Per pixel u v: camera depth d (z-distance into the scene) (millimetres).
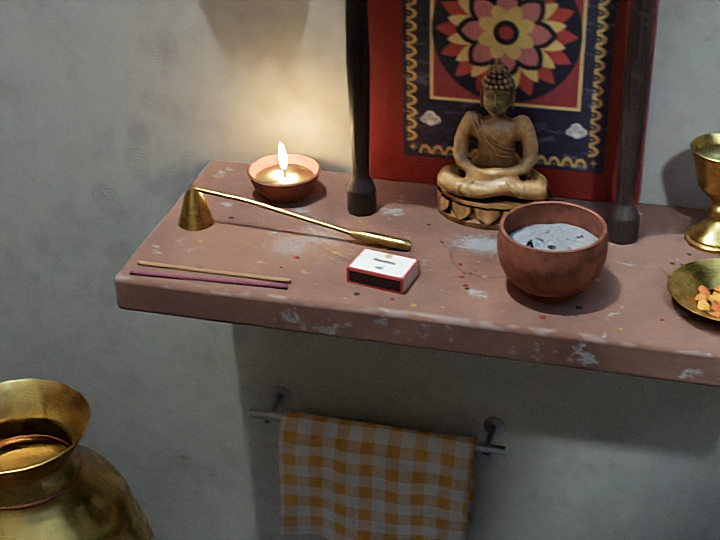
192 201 1193
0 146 1394
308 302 1095
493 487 1454
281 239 1184
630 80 1086
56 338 1512
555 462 1414
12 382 1392
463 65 1196
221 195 1189
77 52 1310
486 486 1456
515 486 1445
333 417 1463
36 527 1310
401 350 1392
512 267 1059
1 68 1343
